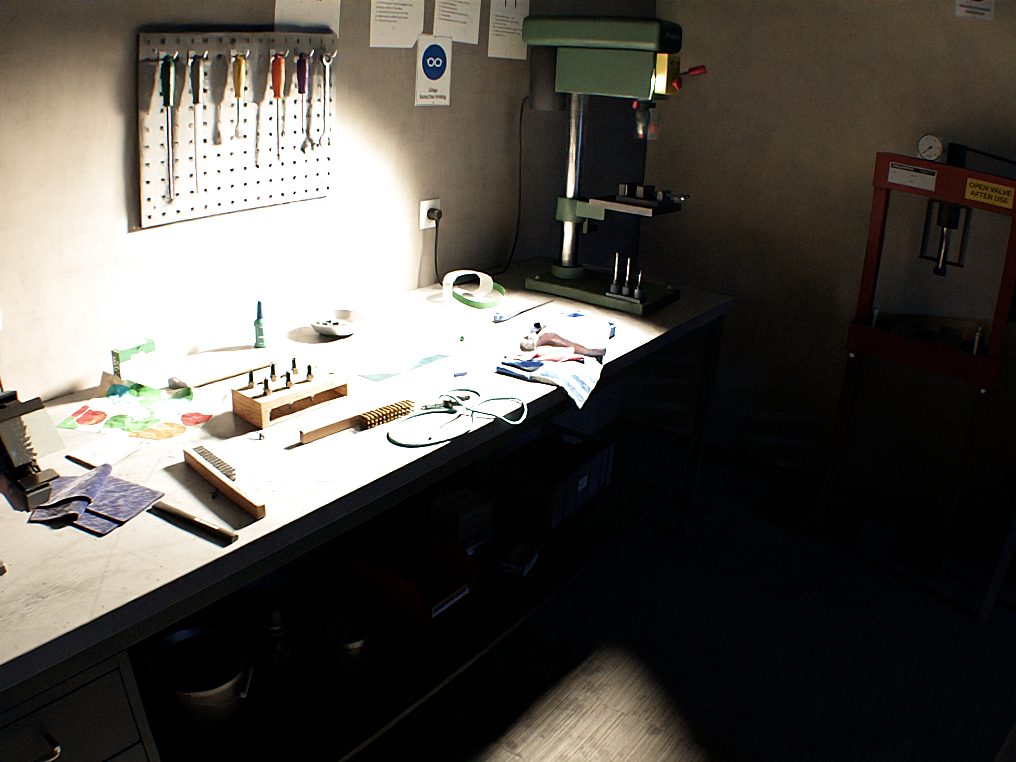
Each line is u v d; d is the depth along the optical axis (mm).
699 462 2714
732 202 3239
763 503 3113
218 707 1527
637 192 2239
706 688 2105
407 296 2316
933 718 1933
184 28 1528
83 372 1568
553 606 2455
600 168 3120
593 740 1915
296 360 1554
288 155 1860
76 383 1559
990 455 2845
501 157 2583
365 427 1477
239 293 1876
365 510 1334
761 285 3268
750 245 3247
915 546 2807
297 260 2002
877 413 3106
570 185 2371
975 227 2661
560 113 2792
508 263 2638
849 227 2971
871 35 2676
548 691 2088
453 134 2359
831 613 2427
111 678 960
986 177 2274
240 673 1553
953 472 2960
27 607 891
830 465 2909
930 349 2558
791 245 3140
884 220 2653
